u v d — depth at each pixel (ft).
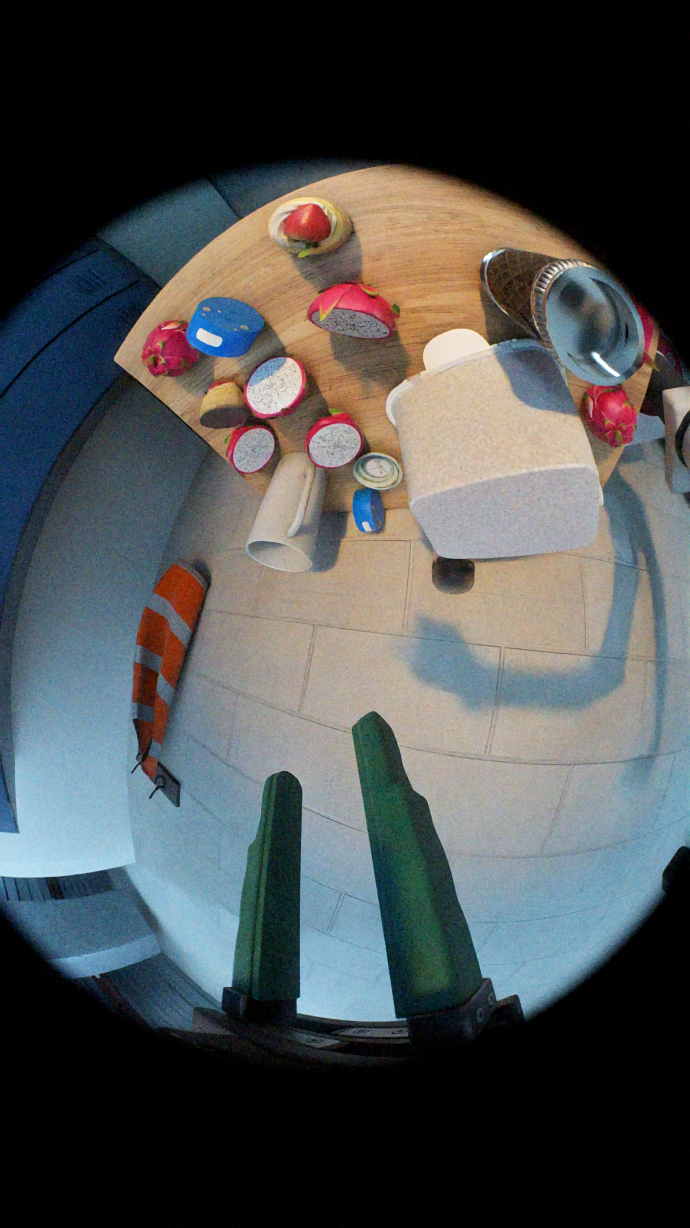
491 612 1.349
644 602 0.735
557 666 1.068
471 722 1.250
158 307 0.368
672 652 0.492
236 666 2.118
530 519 0.607
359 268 0.317
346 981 0.725
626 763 0.583
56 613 1.908
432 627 1.500
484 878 0.848
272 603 2.104
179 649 2.223
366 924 1.015
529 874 0.695
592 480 0.329
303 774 1.612
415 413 0.740
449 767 1.232
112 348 0.881
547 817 0.813
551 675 1.077
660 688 0.530
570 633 1.061
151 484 3.005
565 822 0.723
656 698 0.540
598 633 0.947
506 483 0.509
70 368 0.617
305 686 1.783
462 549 0.955
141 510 2.952
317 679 1.756
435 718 1.354
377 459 1.307
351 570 1.852
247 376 0.865
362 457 1.264
